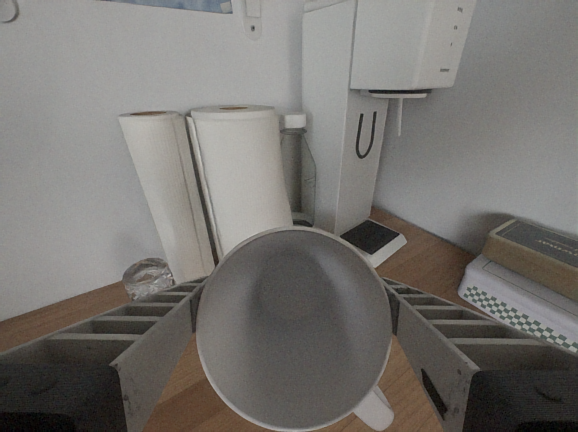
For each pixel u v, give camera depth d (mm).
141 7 310
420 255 484
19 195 319
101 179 360
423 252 493
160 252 455
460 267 452
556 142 356
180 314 93
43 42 278
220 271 113
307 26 386
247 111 302
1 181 305
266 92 441
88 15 289
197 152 336
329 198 476
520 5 349
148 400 73
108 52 310
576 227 362
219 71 387
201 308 105
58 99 303
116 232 400
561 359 67
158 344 78
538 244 339
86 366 59
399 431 242
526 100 370
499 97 396
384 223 594
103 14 295
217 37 367
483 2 381
